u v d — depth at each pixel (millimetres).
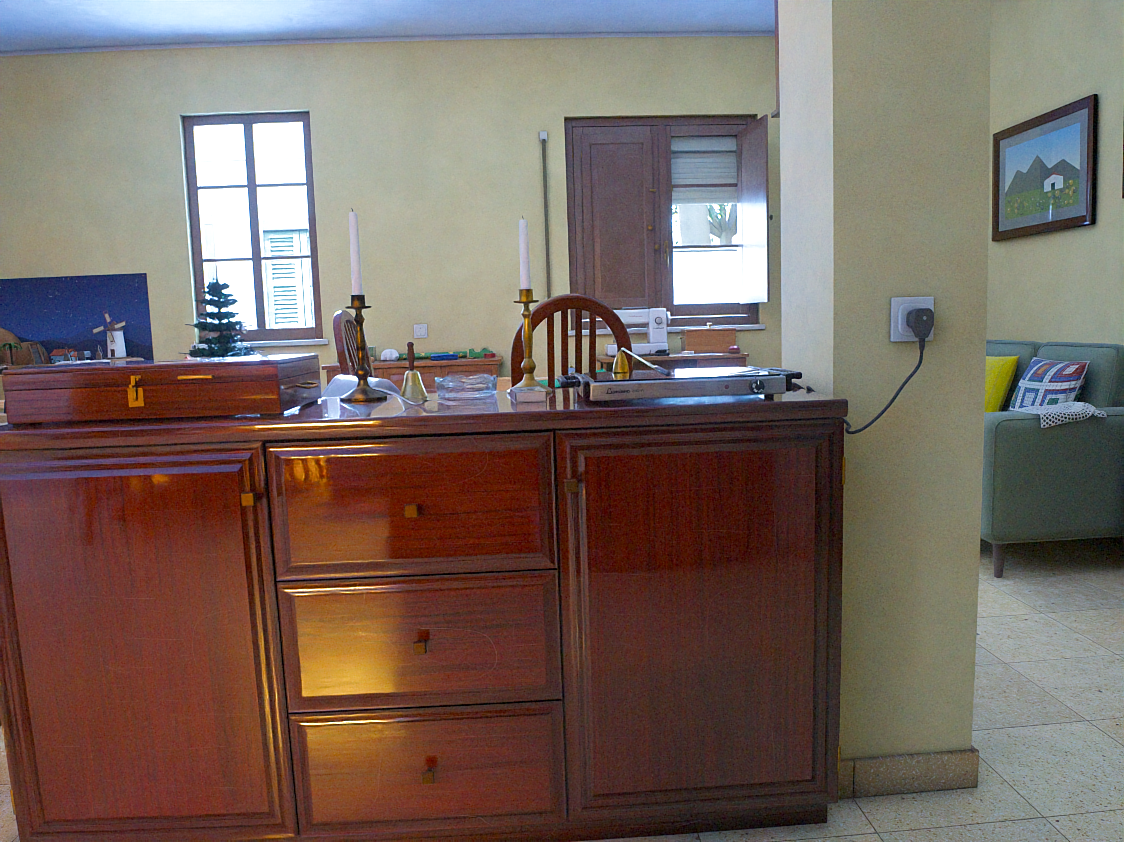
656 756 1426
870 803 1561
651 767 1428
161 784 1382
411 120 4798
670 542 1381
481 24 4592
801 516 1388
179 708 1368
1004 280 4009
